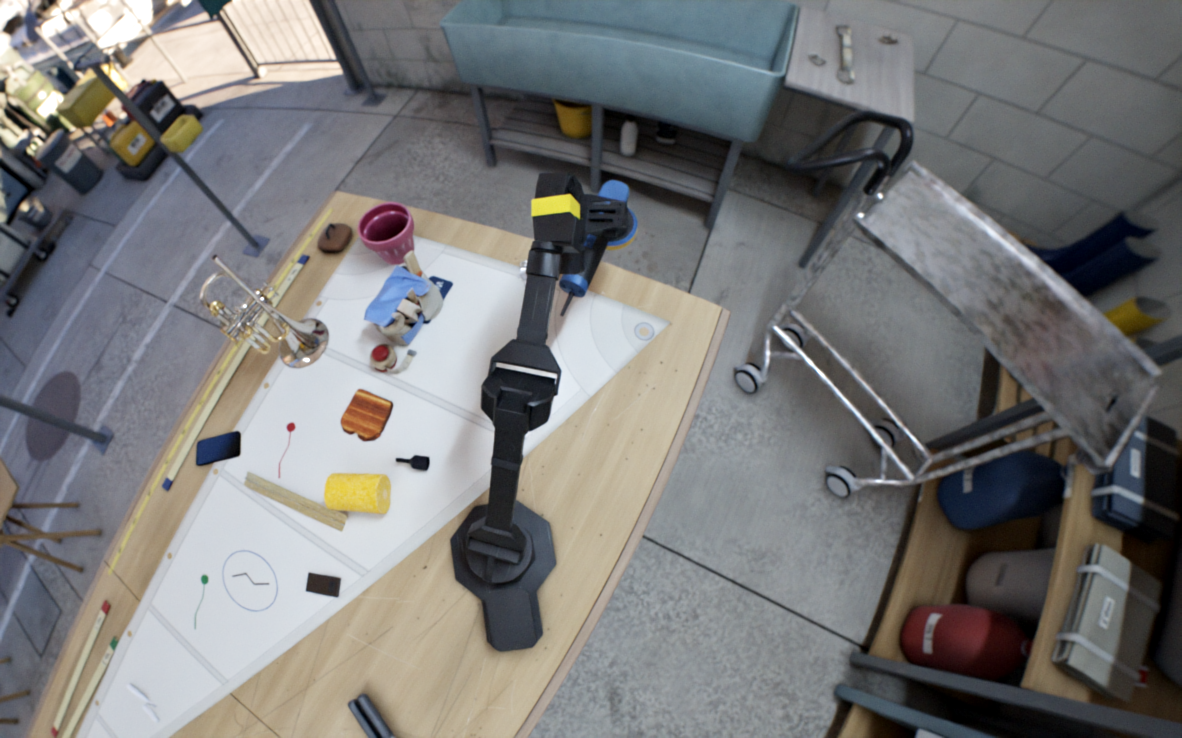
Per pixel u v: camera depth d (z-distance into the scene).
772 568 1.370
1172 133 0.581
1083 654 0.477
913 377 1.352
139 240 3.014
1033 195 1.024
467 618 0.900
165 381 2.456
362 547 1.007
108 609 1.160
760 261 1.689
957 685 0.710
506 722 0.814
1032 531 0.962
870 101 0.904
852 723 1.023
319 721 0.914
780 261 1.661
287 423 1.159
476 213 2.177
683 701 1.335
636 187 1.970
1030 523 0.972
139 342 2.638
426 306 1.073
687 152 1.751
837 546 1.309
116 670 1.098
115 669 1.100
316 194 2.557
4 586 2.450
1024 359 0.574
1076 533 0.567
